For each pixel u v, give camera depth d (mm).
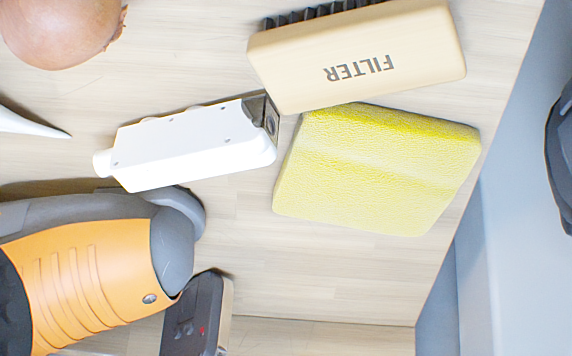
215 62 494
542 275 696
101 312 581
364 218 593
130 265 562
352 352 767
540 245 715
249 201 620
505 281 691
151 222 575
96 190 610
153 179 523
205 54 488
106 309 578
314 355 764
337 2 445
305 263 694
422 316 830
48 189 627
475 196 777
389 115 510
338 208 586
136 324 777
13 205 593
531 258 706
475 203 775
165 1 453
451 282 856
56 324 570
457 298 844
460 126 520
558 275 696
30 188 627
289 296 748
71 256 554
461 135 516
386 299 741
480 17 445
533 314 671
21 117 532
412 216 591
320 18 433
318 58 437
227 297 694
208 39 477
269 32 442
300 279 719
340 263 690
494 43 461
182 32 474
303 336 776
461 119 521
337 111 504
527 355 647
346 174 551
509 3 433
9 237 574
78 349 756
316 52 433
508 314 671
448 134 514
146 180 524
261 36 443
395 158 531
